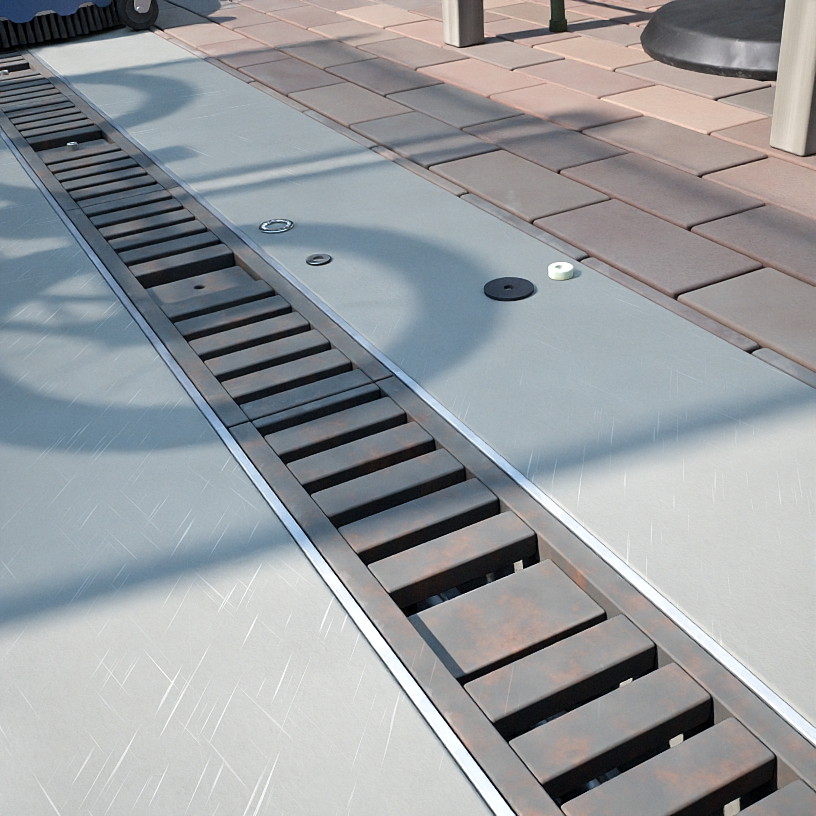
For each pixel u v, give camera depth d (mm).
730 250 873
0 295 892
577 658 483
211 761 446
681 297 806
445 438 652
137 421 695
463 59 1537
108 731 464
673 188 1008
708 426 643
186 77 1546
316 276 882
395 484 613
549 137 1177
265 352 768
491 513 598
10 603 544
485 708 461
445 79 1438
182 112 1374
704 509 573
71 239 997
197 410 702
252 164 1161
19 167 1210
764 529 554
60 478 642
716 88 1302
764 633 489
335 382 722
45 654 509
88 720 470
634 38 1574
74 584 553
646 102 1273
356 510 599
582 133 1191
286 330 801
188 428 683
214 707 472
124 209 1074
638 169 1062
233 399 717
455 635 514
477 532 569
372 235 954
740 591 514
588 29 1649
